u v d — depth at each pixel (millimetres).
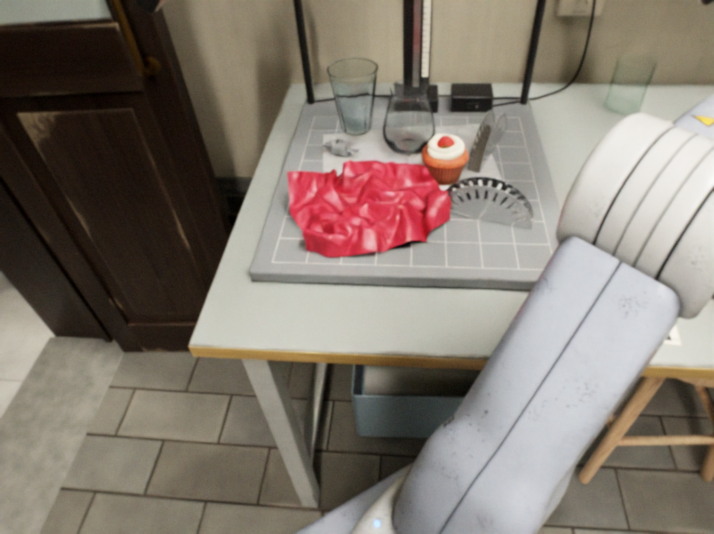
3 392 1513
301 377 1500
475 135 928
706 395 1185
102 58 887
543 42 1061
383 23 1063
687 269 256
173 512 1251
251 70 1166
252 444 1366
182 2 1065
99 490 1301
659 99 1034
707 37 1020
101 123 992
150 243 1233
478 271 699
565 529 1178
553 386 299
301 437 1016
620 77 1099
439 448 335
